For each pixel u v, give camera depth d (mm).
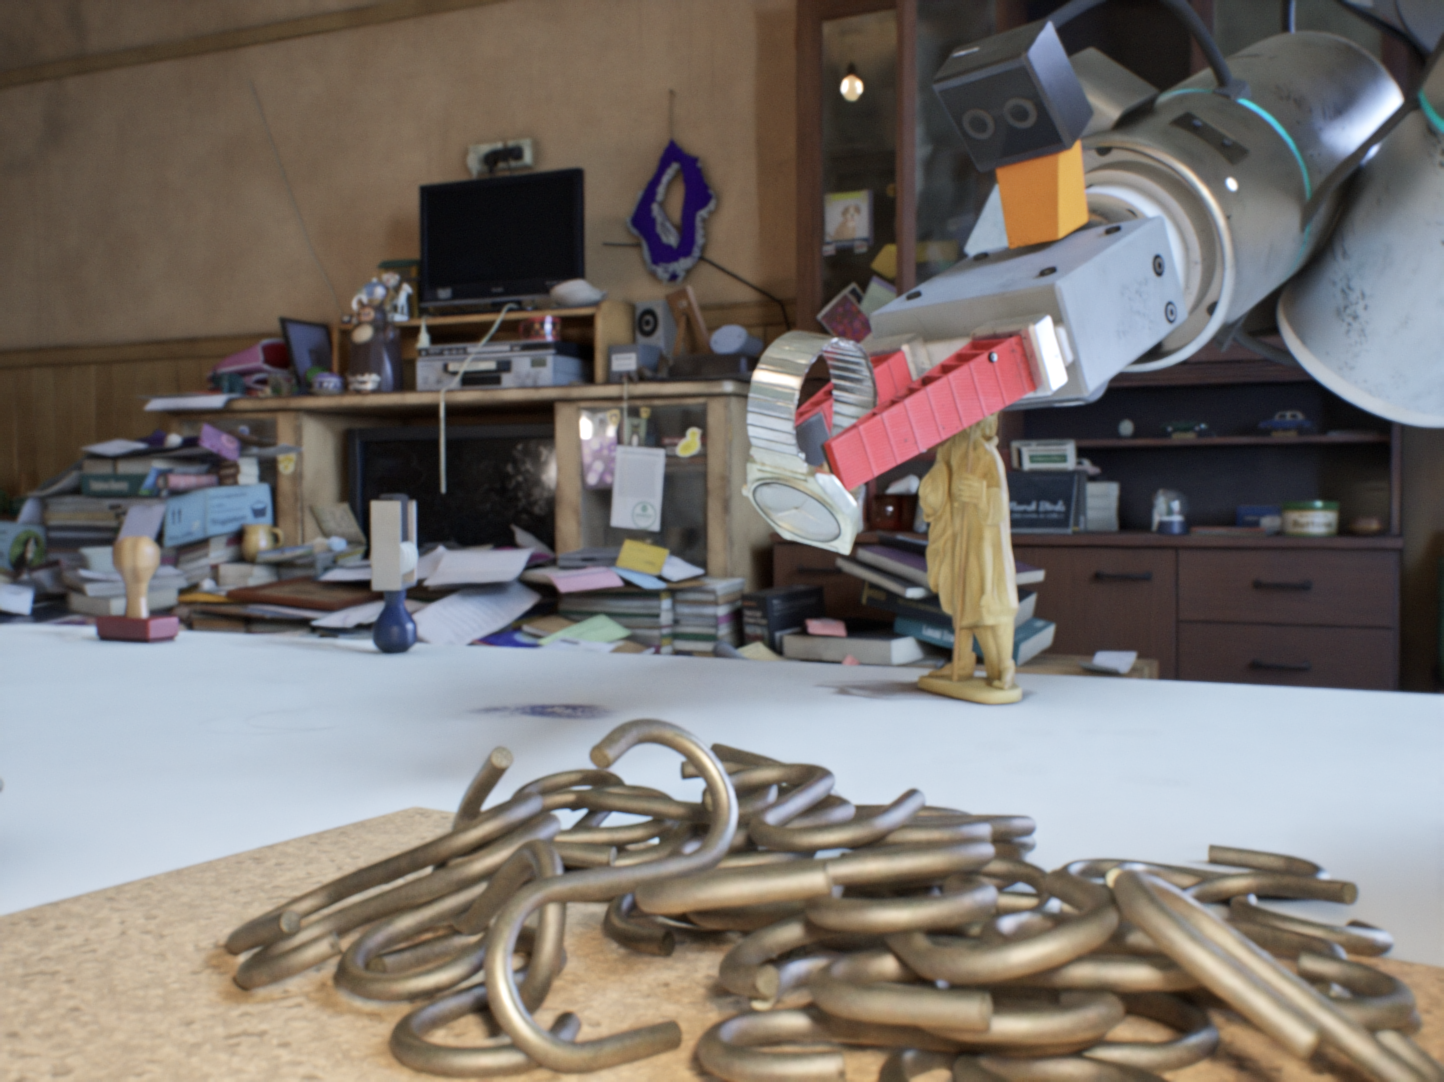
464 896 291
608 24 4115
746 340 3614
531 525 3818
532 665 834
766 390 415
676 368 3661
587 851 317
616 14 4103
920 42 3694
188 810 451
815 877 213
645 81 4070
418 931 286
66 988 278
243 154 4705
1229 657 3034
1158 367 585
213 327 4784
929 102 3466
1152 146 545
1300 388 3334
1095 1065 227
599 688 733
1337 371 615
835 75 3770
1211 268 560
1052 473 3234
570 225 3871
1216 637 3043
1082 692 714
